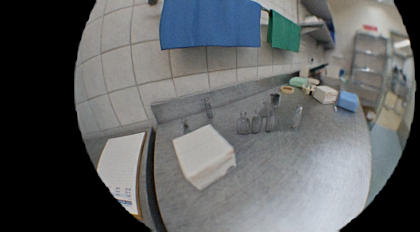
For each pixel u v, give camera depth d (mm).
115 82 172
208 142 174
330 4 1327
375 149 495
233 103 493
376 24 627
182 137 177
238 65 501
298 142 242
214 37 299
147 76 259
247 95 563
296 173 154
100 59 105
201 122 341
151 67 262
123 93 201
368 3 566
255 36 399
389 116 815
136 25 181
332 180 108
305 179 135
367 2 575
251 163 194
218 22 295
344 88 665
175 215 54
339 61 1603
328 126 280
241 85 518
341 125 267
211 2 250
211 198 109
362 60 1151
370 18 697
